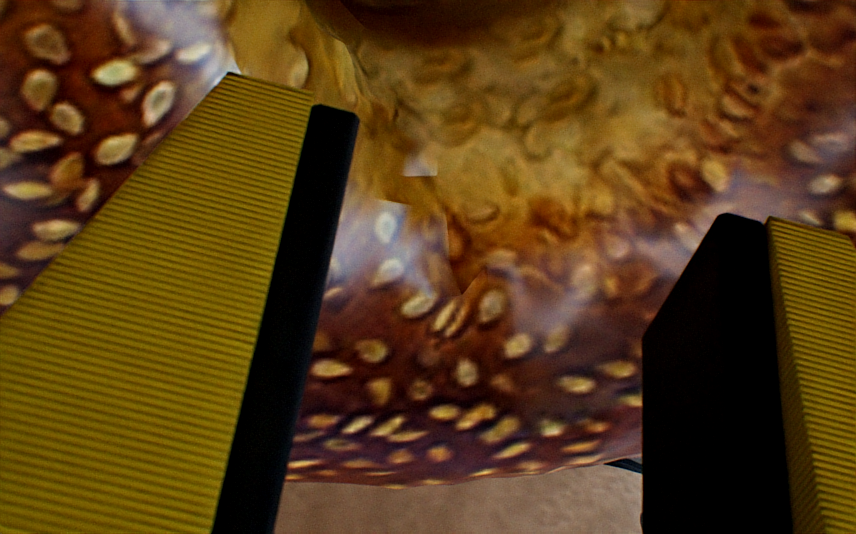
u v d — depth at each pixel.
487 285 0.099
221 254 0.056
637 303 0.098
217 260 0.055
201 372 0.051
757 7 0.086
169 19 0.076
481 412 0.104
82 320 0.051
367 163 0.093
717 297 0.064
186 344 0.052
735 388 0.060
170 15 0.076
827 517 0.054
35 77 0.074
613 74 0.094
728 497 0.057
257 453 0.052
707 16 0.089
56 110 0.076
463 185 0.097
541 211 0.096
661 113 0.092
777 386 0.061
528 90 0.097
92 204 0.081
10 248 0.082
